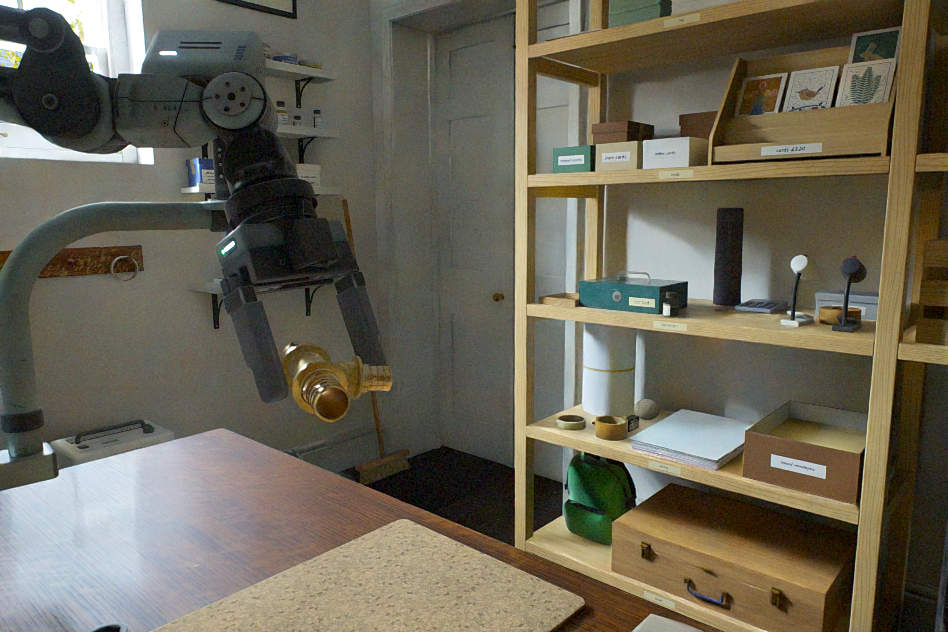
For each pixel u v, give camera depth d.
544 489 2.869
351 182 3.002
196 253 2.501
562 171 1.915
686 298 1.909
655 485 2.325
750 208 2.000
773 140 1.606
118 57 2.353
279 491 0.719
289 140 2.747
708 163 1.650
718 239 1.945
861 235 1.815
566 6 2.616
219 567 0.565
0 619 0.494
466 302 3.159
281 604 0.505
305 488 0.726
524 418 2.074
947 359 1.332
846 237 1.840
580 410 2.230
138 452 0.840
